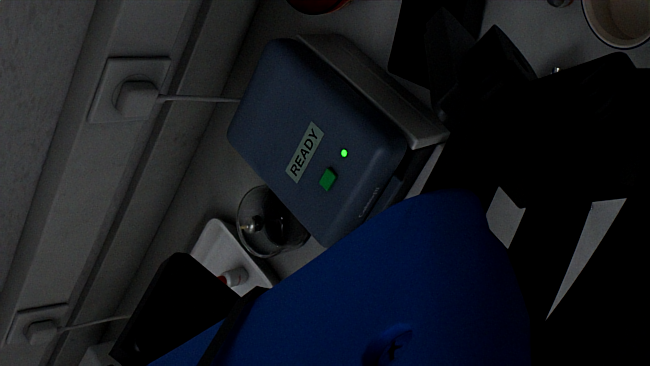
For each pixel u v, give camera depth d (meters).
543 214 0.077
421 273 0.055
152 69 0.755
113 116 0.767
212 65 0.856
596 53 0.432
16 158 0.822
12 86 0.763
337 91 0.581
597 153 0.060
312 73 0.605
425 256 0.057
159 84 0.772
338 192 0.555
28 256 0.873
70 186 0.812
